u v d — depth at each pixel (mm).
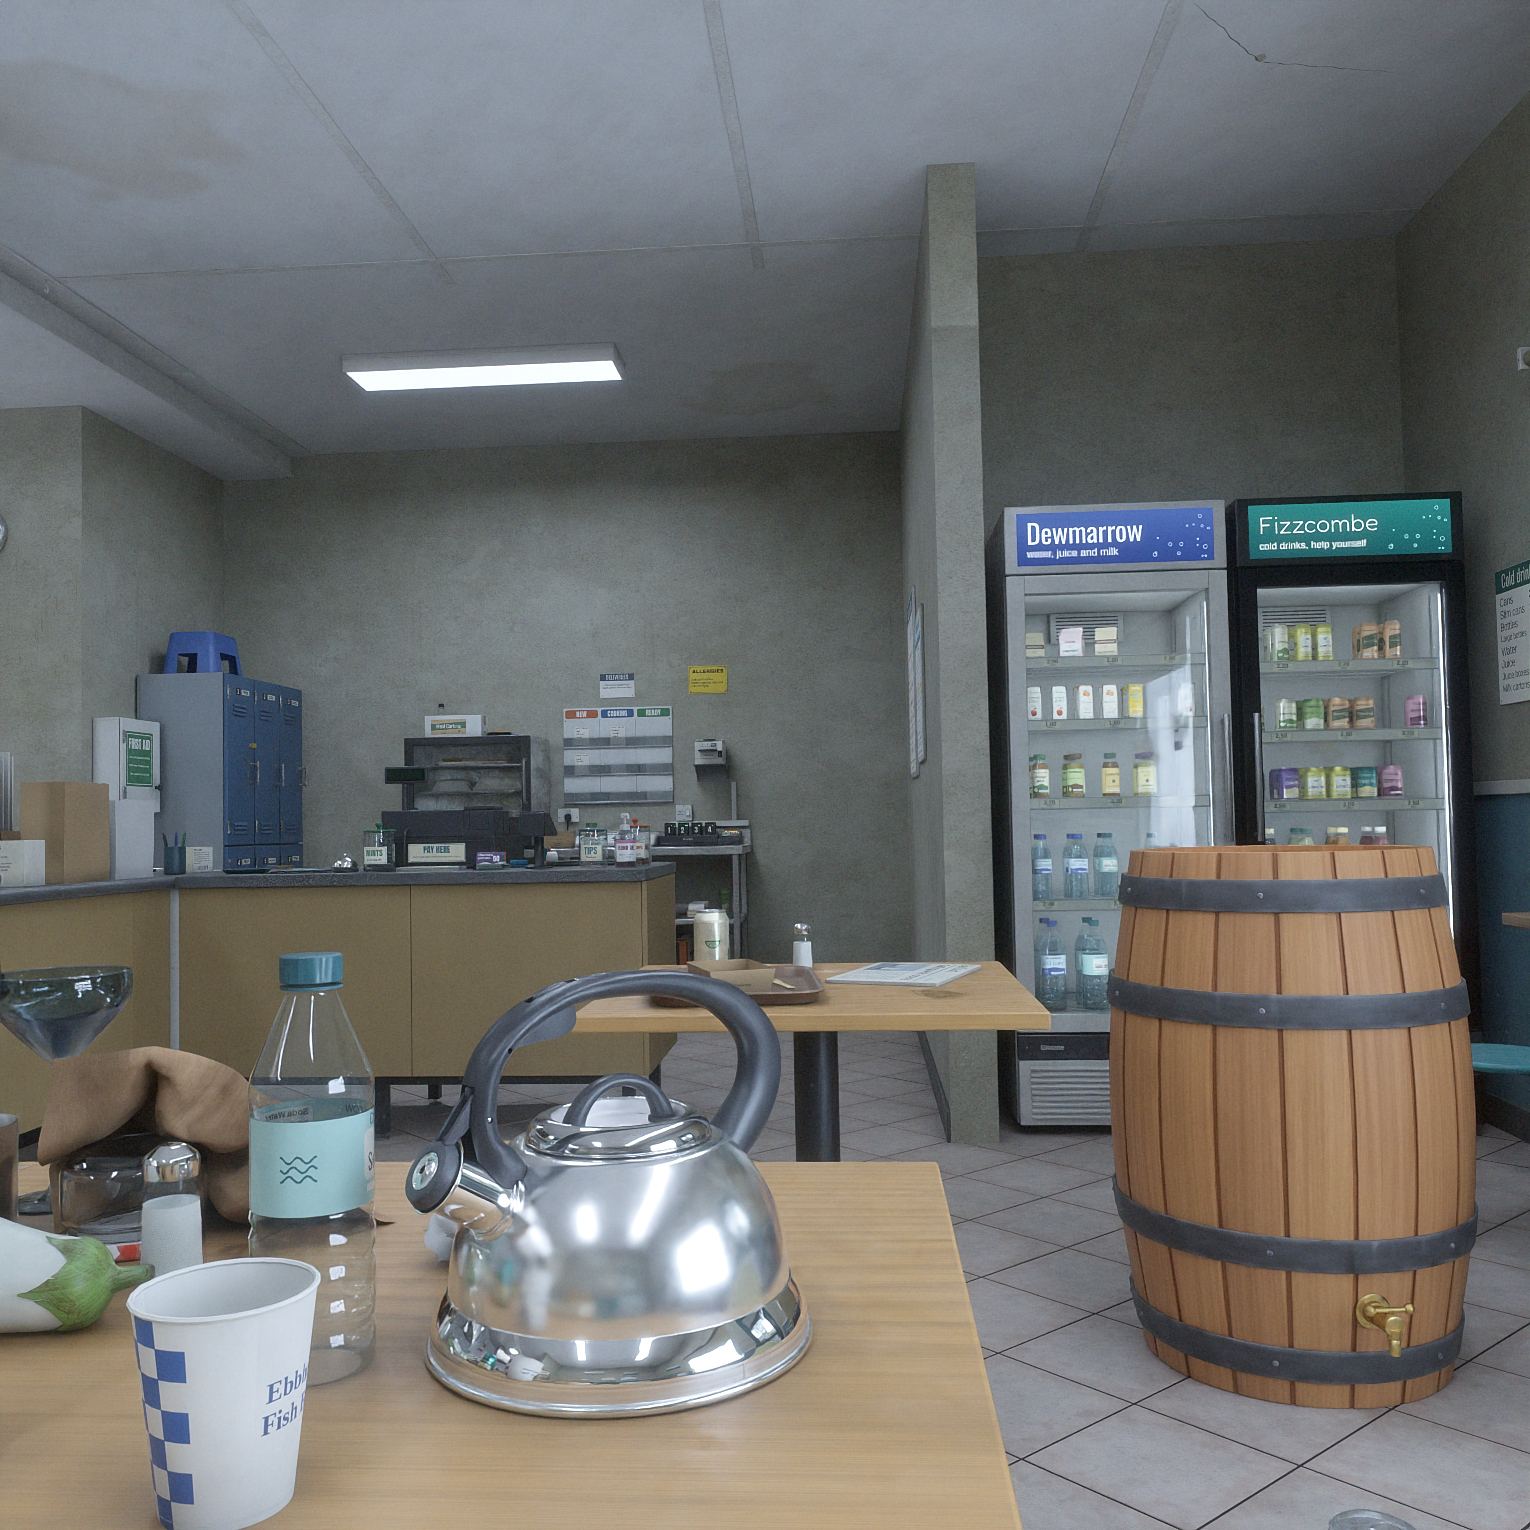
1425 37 3708
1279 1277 2309
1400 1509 1977
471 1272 687
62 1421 649
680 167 4363
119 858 4271
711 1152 716
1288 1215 2300
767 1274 701
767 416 7064
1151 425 5034
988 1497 560
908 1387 669
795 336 5905
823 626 7357
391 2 3462
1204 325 5032
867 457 7373
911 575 6231
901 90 3927
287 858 7273
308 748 7552
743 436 7422
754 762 7359
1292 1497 2018
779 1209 980
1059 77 3873
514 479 7519
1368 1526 866
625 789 7395
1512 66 3861
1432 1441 2188
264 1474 551
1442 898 2423
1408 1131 2288
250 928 4456
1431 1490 2031
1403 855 2377
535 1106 4931
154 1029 4362
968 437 4333
